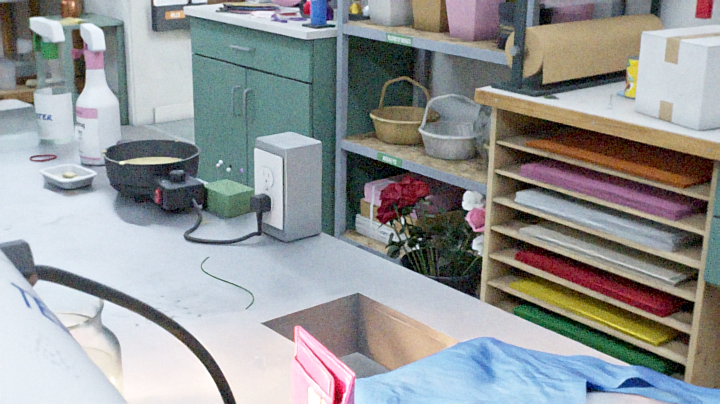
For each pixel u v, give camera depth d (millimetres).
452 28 3302
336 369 874
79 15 5977
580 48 2746
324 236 1552
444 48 3221
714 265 2330
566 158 2640
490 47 3128
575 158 2635
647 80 2452
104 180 1818
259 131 3993
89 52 1862
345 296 1332
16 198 1711
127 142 1789
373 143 3675
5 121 6019
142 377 1109
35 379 185
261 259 1455
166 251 1480
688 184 2400
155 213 1645
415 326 1266
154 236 1541
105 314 1266
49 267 240
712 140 2249
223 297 1322
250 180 4113
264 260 1451
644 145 2741
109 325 1235
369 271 1417
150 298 1316
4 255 221
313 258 1462
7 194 1731
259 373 1122
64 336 208
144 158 1800
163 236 1541
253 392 1080
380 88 3909
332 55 3714
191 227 1583
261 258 1459
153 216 1631
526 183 2955
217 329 1229
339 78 3662
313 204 1535
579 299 2799
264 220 1544
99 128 1884
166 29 5833
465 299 1327
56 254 1462
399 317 1288
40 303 213
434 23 3406
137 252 1475
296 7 4203
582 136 2827
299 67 3706
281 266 1430
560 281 2733
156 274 1395
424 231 3192
